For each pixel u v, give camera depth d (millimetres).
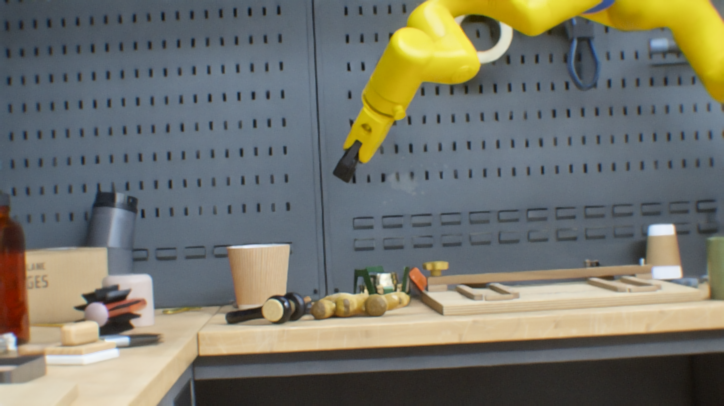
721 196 2892
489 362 2396
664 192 2890
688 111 2890
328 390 2947
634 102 2888
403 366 2394
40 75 2870
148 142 2875
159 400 1818
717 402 2754
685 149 2891
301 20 2877
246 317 2428
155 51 2873
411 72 2503
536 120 2886
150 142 2875
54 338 2330
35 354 2064
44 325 2552
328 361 2392
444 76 2535
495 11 2604
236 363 2390
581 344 2398
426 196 2883
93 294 2285
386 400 2949
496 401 2952
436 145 2883
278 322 2409
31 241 2872
